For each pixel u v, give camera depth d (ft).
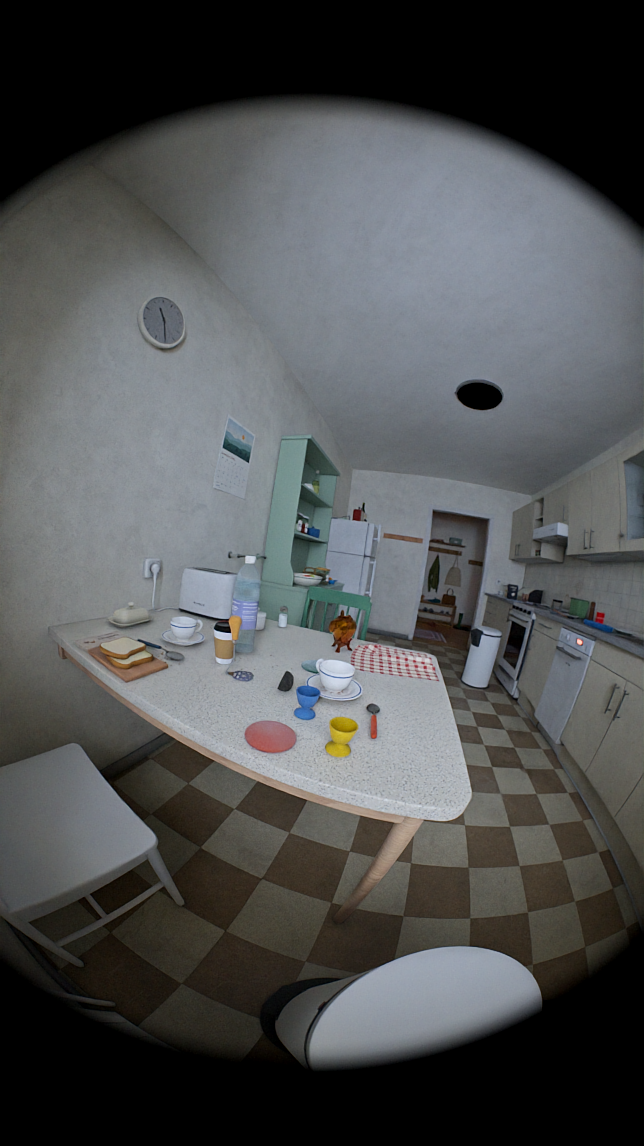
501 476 9.678
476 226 0.964
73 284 0.989
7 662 1.583
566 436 4.993
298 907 1.534
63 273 0.788
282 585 6.218
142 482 3.011
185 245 1.771
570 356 2.441
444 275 2.116
